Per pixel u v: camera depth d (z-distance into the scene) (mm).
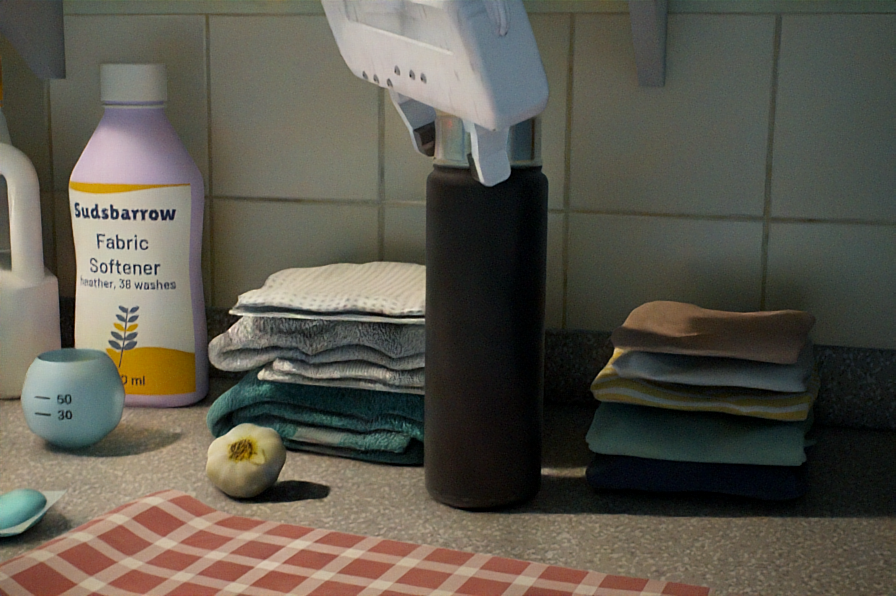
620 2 954
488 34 621
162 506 714
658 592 623
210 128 1060
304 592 623
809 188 938
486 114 637
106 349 974
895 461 863
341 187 1036
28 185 989
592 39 962
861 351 932
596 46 962
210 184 1068
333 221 1042
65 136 1096
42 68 1060
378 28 729
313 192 1043
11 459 847
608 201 979
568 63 971
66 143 1097
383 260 1038
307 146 1038
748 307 964
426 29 667
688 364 805
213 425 893
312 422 867
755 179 947
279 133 1042
